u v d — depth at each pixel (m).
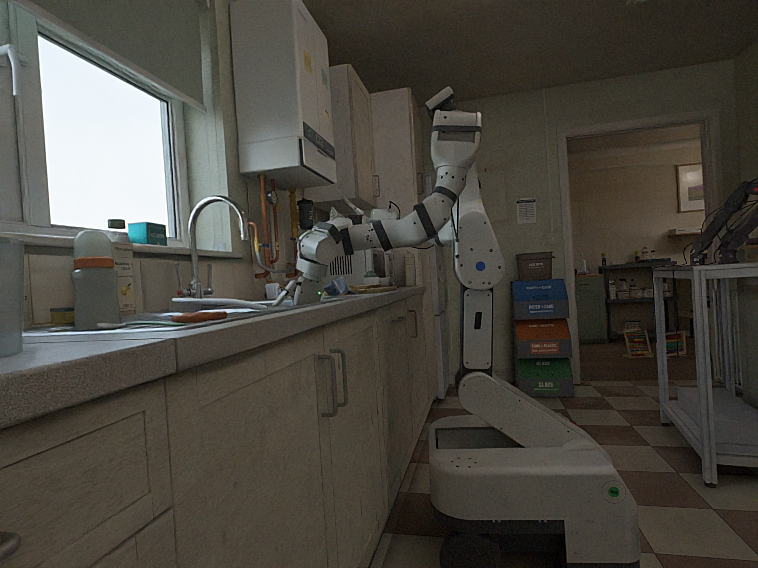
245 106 1.725
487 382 1.398
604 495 1.209
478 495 1.247
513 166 3.573
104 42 1.213
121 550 0.415
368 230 1.233
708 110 3.226
